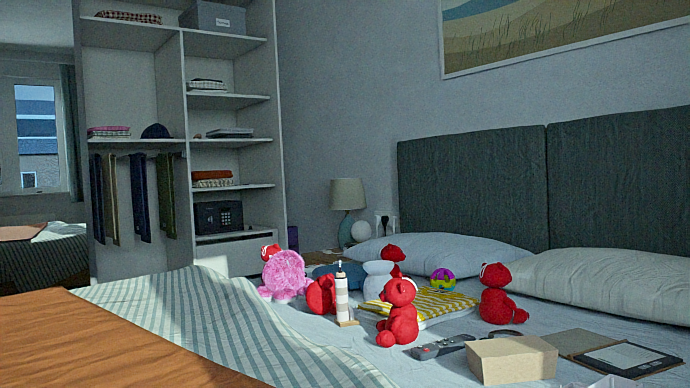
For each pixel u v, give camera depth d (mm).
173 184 2931
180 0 3212
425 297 1358
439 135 2269
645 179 1540
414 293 1112
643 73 1595
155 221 3302
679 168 1458
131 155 2704
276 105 3128
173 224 2974
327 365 807
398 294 1095
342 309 1269
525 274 1404
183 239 3017
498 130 1989
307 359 858
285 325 1084
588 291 1237
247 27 3394
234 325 1066
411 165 2409
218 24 3032
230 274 3029
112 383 789
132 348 956
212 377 797
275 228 3233
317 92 3178
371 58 2717
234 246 3045
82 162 2454
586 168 1697
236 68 3583
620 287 1172
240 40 3118
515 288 1428
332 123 3064
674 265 1212
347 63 2898
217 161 3565
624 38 1635
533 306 1351
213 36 2996
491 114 2097
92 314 1224
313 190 3296
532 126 1865
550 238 1833
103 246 3108
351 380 711
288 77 3466
